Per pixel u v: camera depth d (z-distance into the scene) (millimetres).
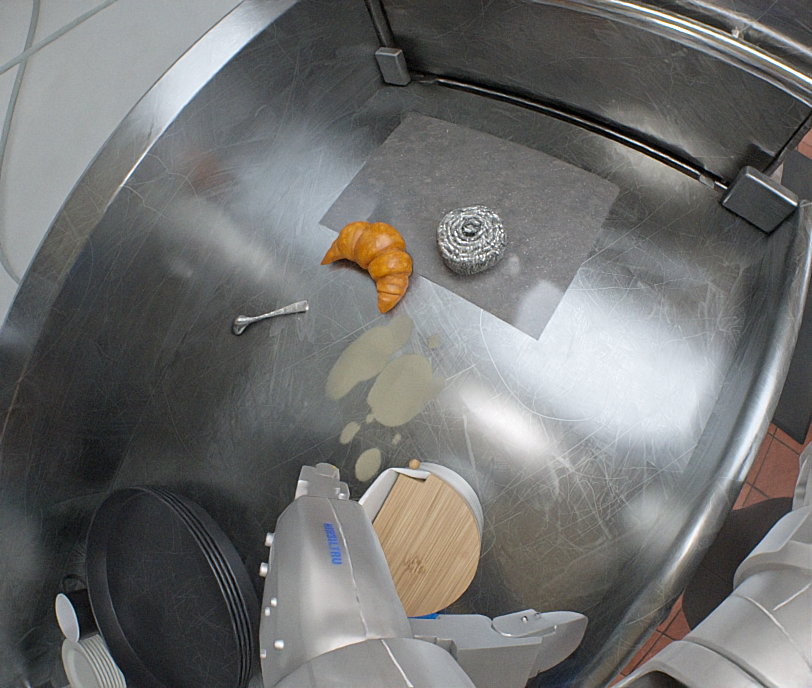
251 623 339
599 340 360
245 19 312
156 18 258
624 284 367
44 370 310
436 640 95
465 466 362
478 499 339
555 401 357
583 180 409
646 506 306
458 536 258
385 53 472
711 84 263
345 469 391
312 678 56
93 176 287
